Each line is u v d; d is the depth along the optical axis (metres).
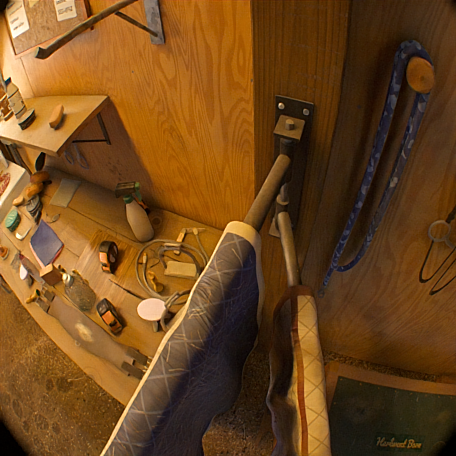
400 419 0.754
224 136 0.650
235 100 0.563
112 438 0.193
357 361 1.383
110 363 0.691
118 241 0.943
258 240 0.323
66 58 0.643
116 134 0.818
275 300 0.877
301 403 0.307
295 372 0.342
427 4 0.244
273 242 0.651
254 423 1.254
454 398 0.715
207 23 0.451
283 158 0.399
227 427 1.249
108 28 0.525
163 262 0.833
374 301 0.867
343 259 0.781
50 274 0.811
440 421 0.678
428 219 0.529
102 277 0.861
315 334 0.361
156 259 0.894
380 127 0.397
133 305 0.801
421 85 0.276
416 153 0.443
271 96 0.388
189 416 0.355
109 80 0.655
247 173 0.707
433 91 0.341
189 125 0.669
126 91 0.664
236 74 0.515
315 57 0.314
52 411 1.223
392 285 0.761
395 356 1.143
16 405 1.179
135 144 0.815
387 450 0.688
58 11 0.501
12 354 1.424
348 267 0.729
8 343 1.473
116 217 1.011
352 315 1.001
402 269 0.689
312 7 0.265
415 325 0.863
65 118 0.665
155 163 0.842
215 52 0.495
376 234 0.649
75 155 1.047
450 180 0.430
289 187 0.500
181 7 0.440
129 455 0.181
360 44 0.363
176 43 0.508
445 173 0.428
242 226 0.322
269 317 1.010
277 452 0.571
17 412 1.146
